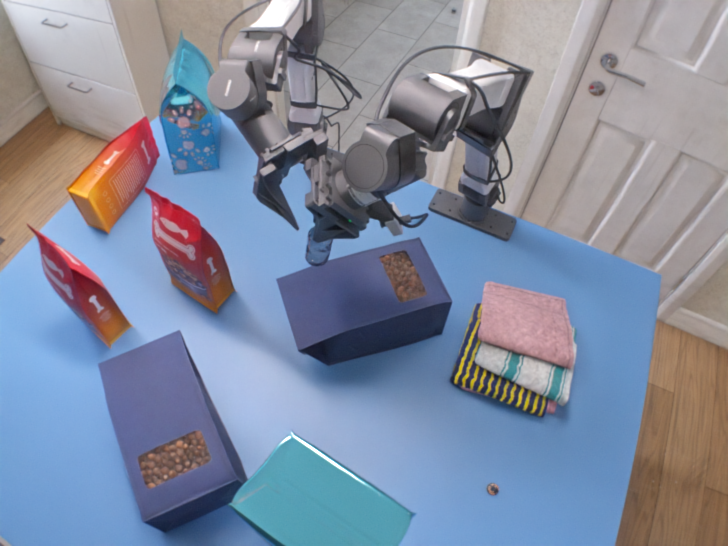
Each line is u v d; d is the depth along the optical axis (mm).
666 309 1959
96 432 829
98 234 1078
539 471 826
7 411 835
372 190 545
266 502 527
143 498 663
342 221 671
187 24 1967
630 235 1808
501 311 941
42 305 968
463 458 837
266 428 854
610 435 864
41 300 974
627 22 1252
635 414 888
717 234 1604
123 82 2040
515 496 801
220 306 989
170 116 1059
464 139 846
